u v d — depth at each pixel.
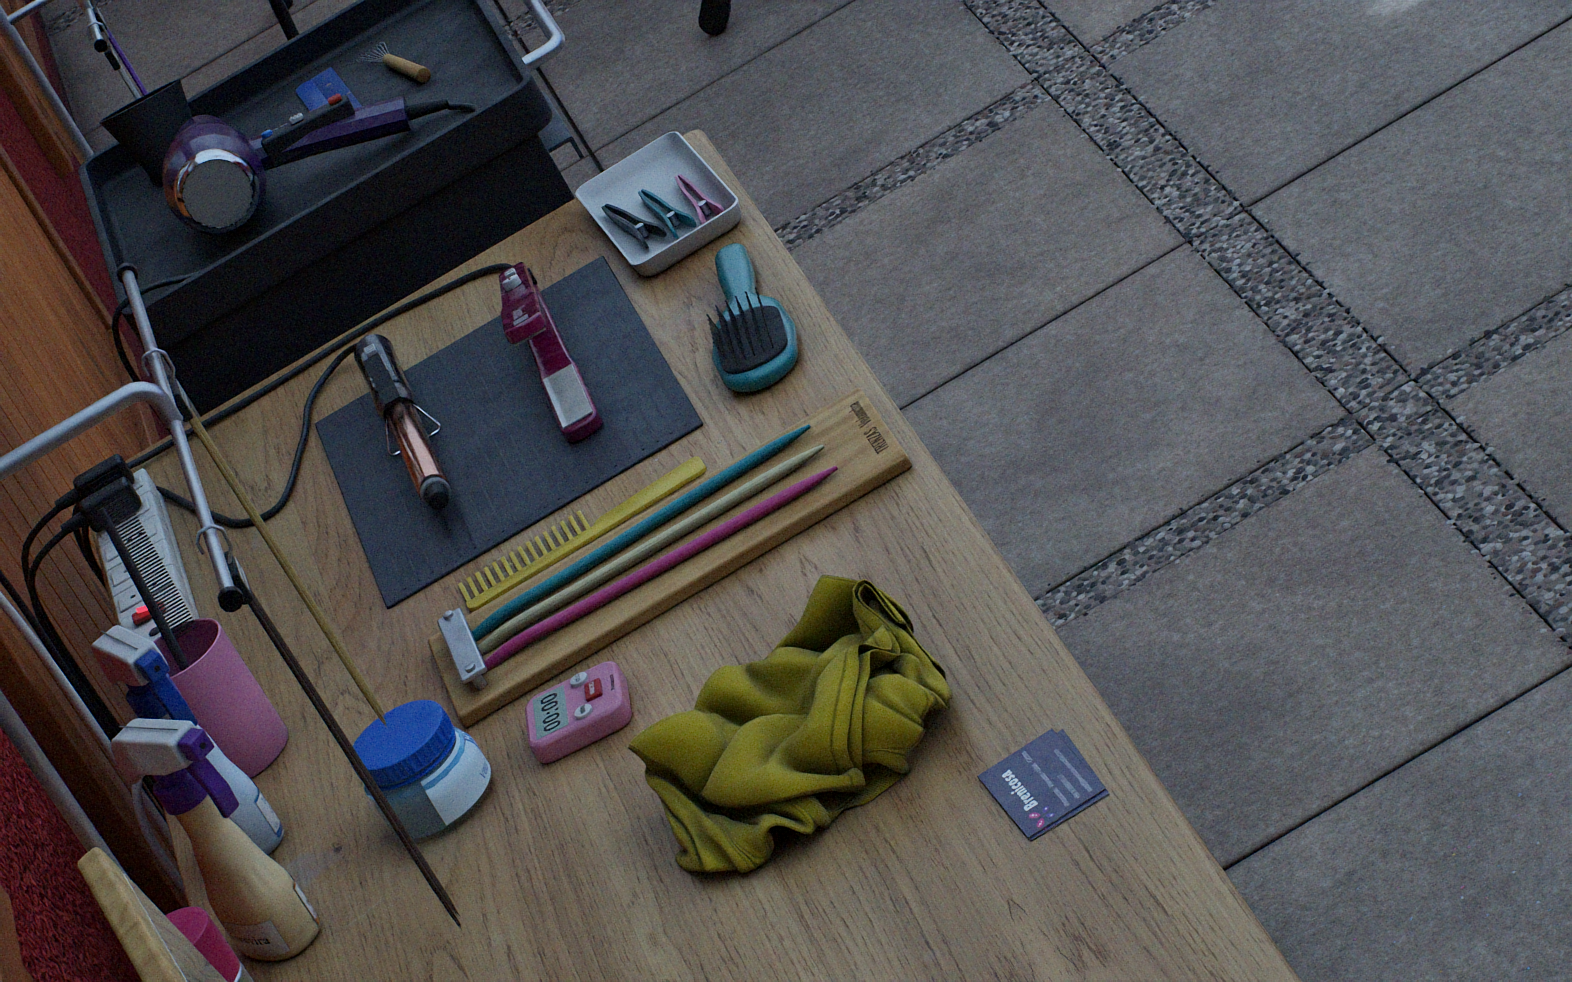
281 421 3.672
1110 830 2.655
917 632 2.939
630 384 3.422
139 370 5.770
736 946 2.739
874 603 2.881
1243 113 5.062
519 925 2.874
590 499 3.306
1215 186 4.954
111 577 3.494
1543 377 4.323
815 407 3.259
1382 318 4.554
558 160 5.856
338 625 3.330
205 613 3.450
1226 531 4.364
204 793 2.930
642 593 3.128
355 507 3.471
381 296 3.831
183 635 3.219
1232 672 4.161
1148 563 4.382
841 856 2.766
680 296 3.514
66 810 2.729
